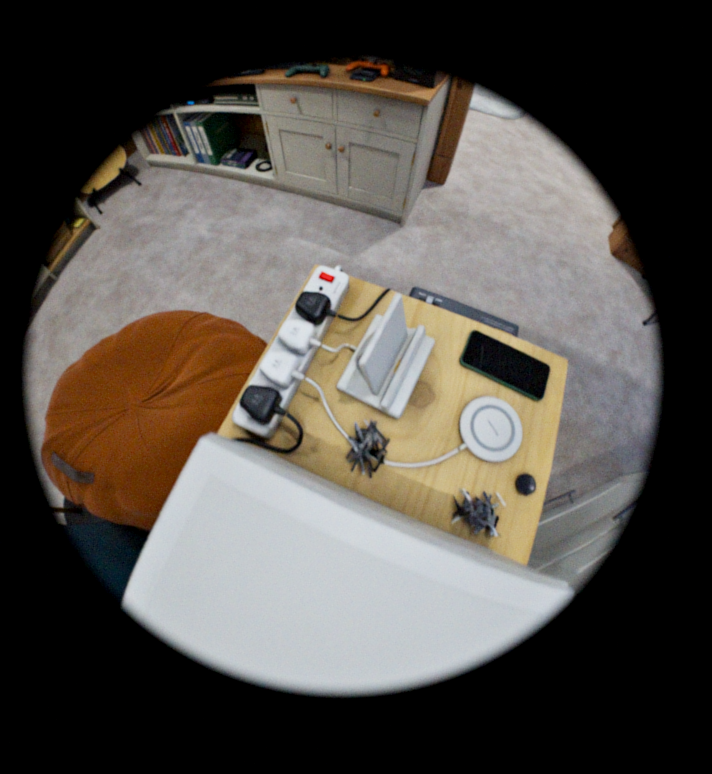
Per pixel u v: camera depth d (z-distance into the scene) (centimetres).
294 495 21.5
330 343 47.1
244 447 26.1
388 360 41.3
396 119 92.9
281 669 17.0
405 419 42.6
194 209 145.5
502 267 129.4
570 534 66.4
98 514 57.1
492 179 153.2
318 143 114.3
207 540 20.3
